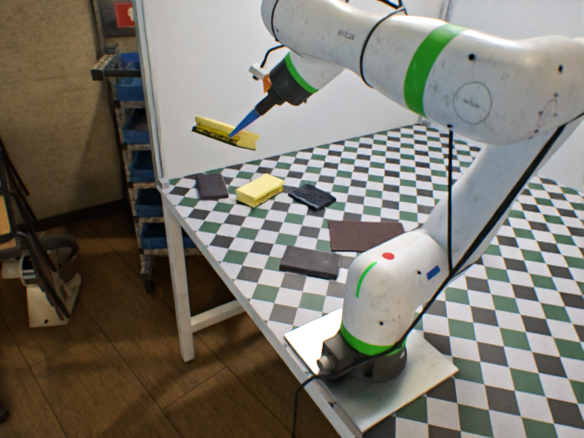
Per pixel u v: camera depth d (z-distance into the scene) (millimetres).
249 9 1421
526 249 1295
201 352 2032
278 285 1115
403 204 1482
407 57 579
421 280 800
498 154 722
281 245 1258
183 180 1553
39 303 2045
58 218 2784
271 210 1412
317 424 1760
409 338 974
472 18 1792
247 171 1632
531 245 1314
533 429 815
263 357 2025
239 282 1118
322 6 717
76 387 1851
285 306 1054
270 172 1634
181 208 1398
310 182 1583
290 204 1449
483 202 774
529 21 1610
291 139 1765
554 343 994
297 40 759
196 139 1537
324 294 1095
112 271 2476
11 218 1330
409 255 813
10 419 1720
